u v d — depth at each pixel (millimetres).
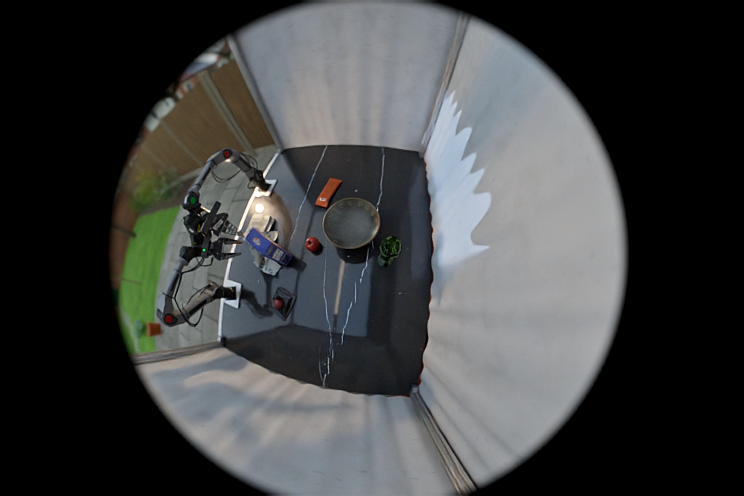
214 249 446
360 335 599
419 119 666
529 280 177
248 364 507
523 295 186
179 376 172
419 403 415
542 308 135
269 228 715
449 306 459
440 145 603
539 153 133
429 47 249
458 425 201
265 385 406
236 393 286
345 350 578
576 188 77
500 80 139
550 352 94
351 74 441
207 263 1488
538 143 127
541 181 141
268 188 799
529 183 171
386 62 365
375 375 545
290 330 595
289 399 383
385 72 419
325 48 288
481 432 132
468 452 118
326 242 713
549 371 81
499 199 272
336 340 590
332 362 560
